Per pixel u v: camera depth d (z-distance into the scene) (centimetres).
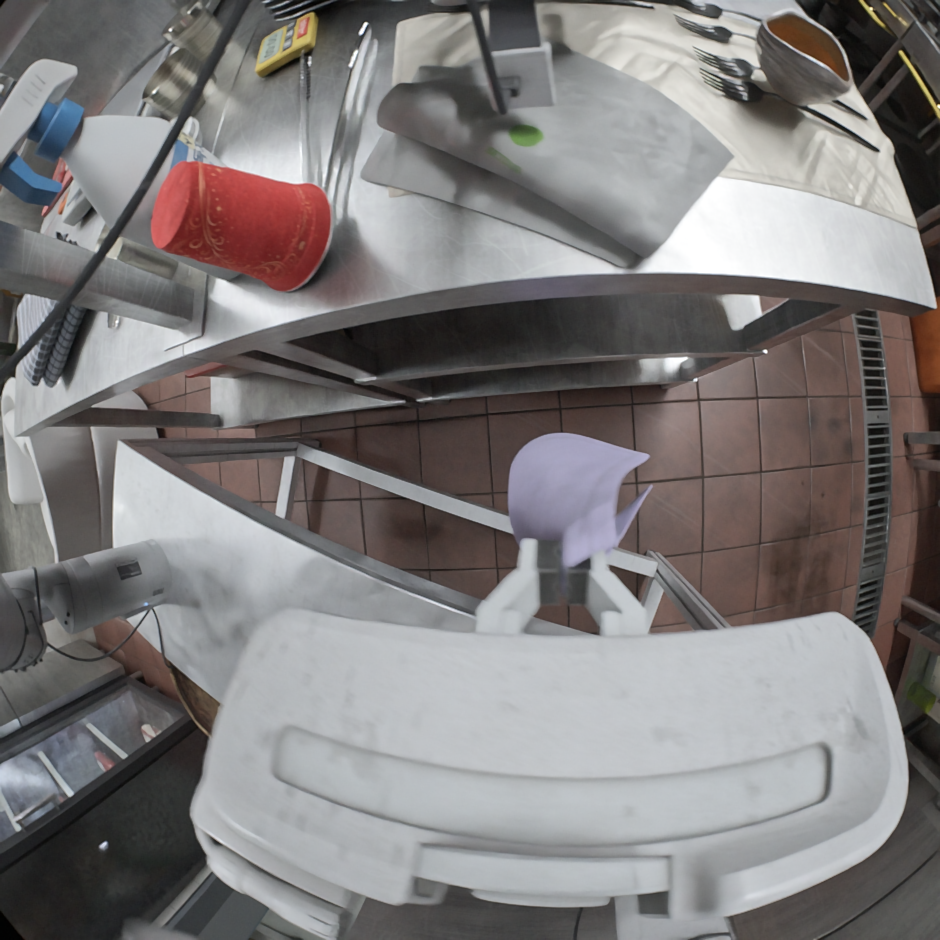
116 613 36.3
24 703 63.4
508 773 7.3
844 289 19.9
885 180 17.3
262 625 11.2
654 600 91.1
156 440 57.0
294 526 47.8
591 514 15.1
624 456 29.4
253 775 7.0
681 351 52.5
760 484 98.8
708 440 100.6
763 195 20.2
